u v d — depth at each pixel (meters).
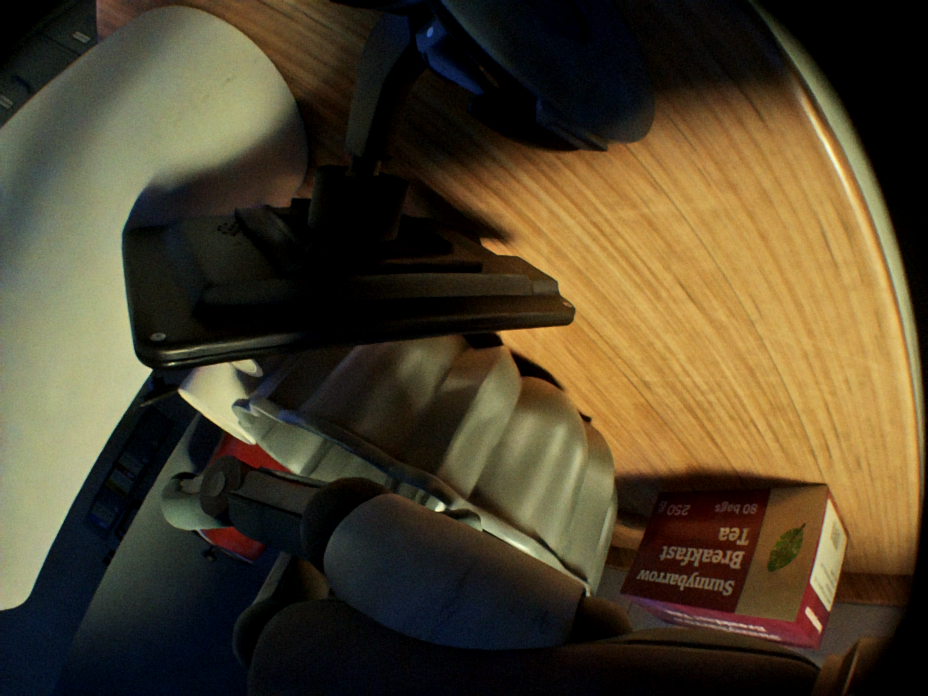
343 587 0.081
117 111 0.119
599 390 0.246
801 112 0.071
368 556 0.079
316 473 0.412
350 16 0.120
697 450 0.237
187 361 0.089
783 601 0.172
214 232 0.124
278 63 0.151
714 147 0.100
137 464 1.498
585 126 0.065
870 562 0.199
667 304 0.167
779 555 0.189
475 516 0.154
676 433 0.236
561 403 0.233
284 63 0.150
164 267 0.113
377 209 0.124
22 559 0.135
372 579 0.076
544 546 0.204
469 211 0.185
